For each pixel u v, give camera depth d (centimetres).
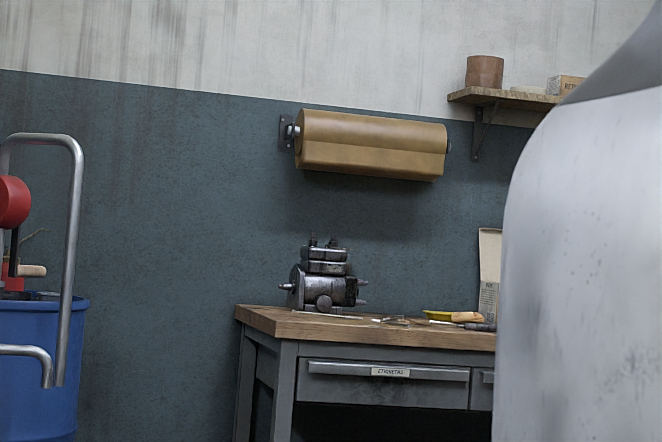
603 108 49.7
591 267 47.7
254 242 323.4
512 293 54.9
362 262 330.6
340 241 329.1
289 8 326.1
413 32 334.5
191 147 319.5
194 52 319.9
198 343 319.7
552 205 51.6
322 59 328.2
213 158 320.9
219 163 321.3
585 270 48.1
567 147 51.5
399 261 333.1
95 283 313.4
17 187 253.8
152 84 317.2
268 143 324.5
